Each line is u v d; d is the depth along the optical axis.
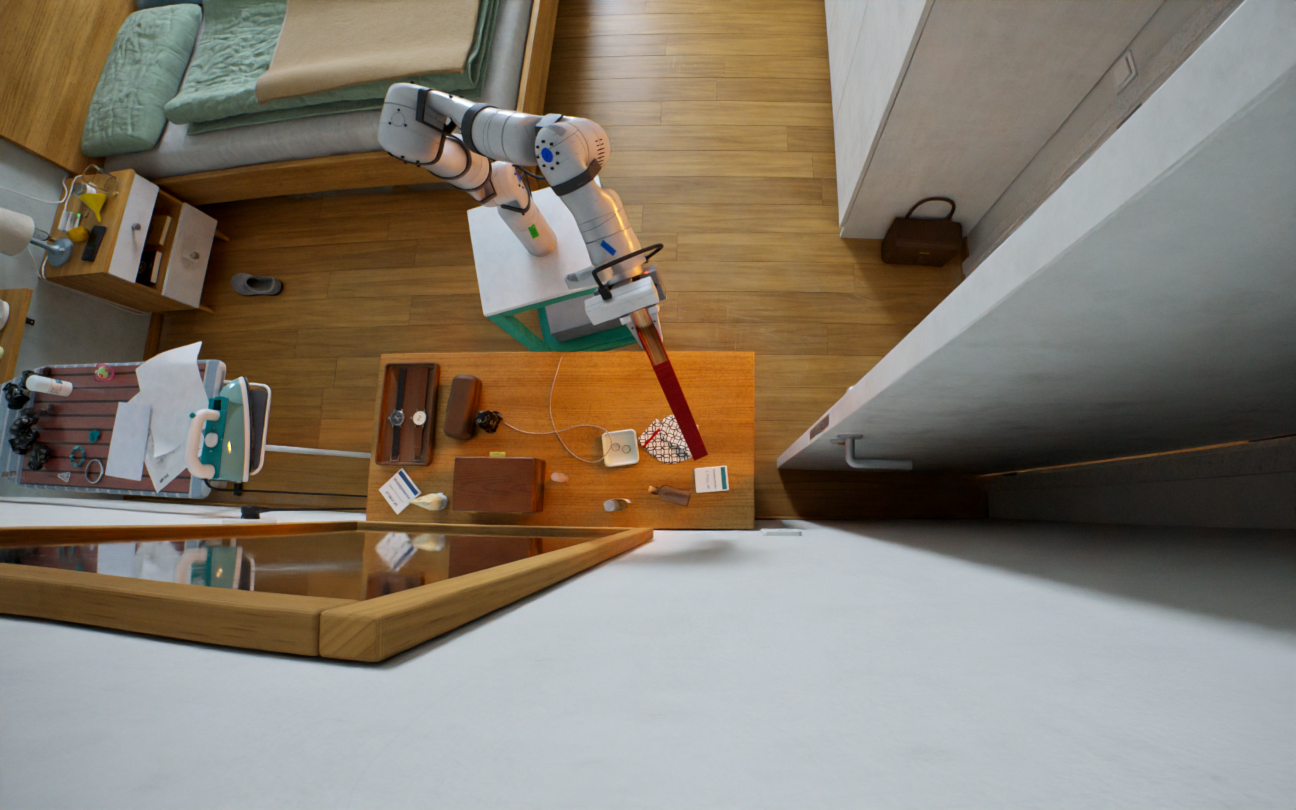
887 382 0.588
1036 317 0.354
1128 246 0.247
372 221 2.209
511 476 1.170
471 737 0.138
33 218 1.564
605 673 0.201
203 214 2.006
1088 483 1.367
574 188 0.636
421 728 0.141
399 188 2.234
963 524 1.456
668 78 2.320
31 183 1.548
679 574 0.488
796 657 0.225
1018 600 0.338
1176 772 0.108
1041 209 0.281
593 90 2.310
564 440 1.259
